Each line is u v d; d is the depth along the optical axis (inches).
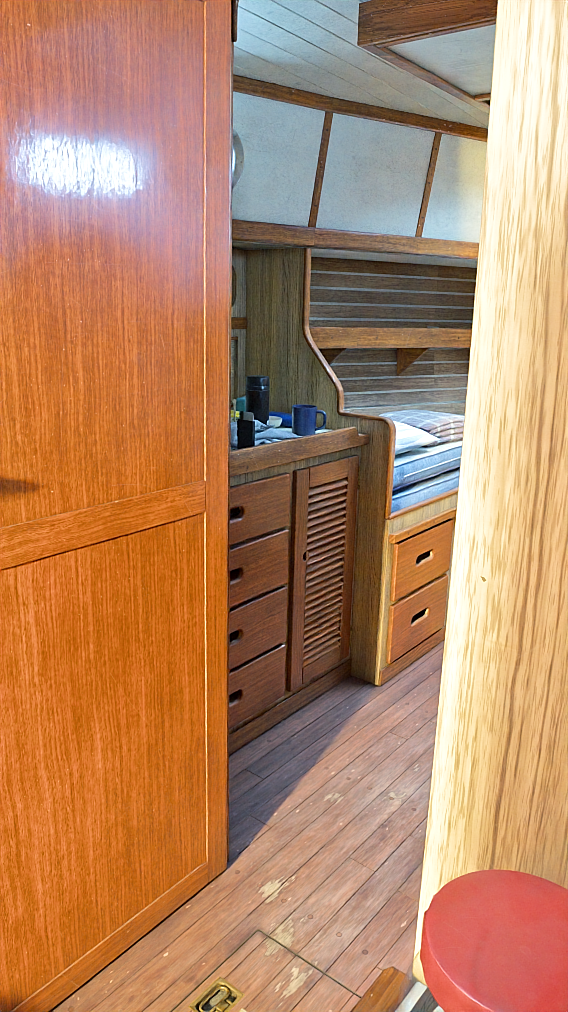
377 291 120.11
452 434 110.57
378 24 64.20
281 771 80.76
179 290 49.29
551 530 11.96
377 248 98.52
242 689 82.34
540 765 12.88
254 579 80.33
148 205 45.96
